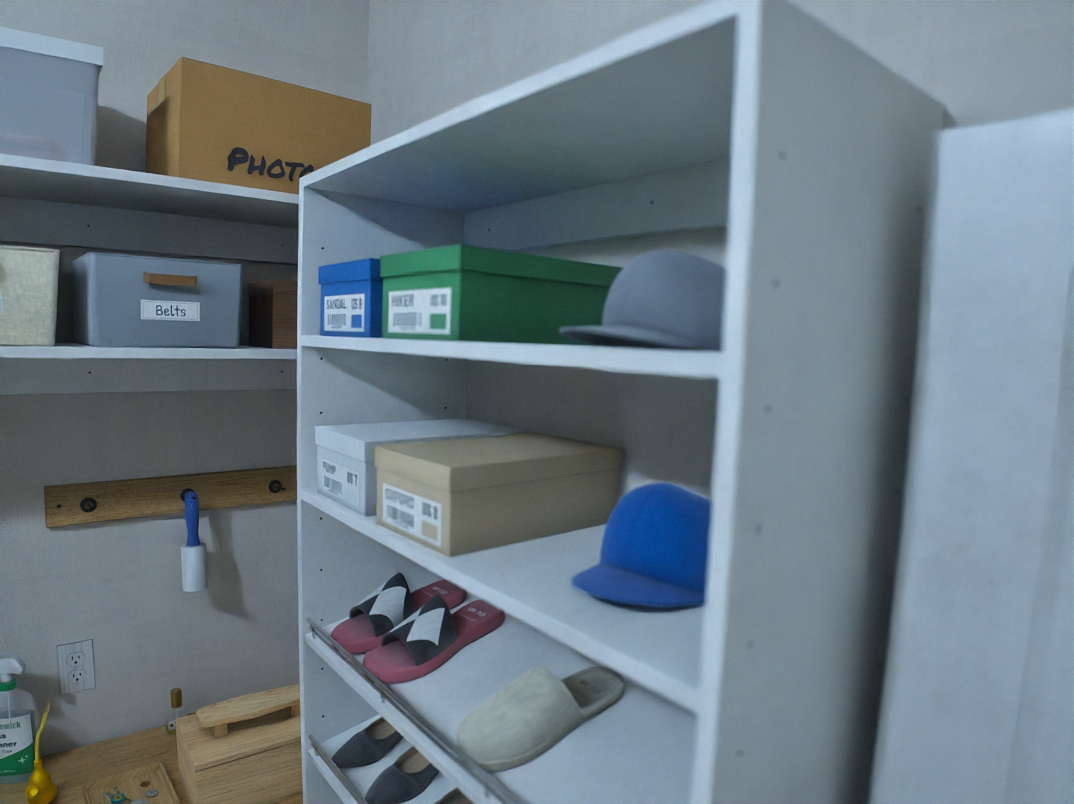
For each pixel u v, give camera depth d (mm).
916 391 621
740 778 566
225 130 1242
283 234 1615
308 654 1246
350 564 1284
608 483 1050
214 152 1234
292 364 1661
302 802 1312
